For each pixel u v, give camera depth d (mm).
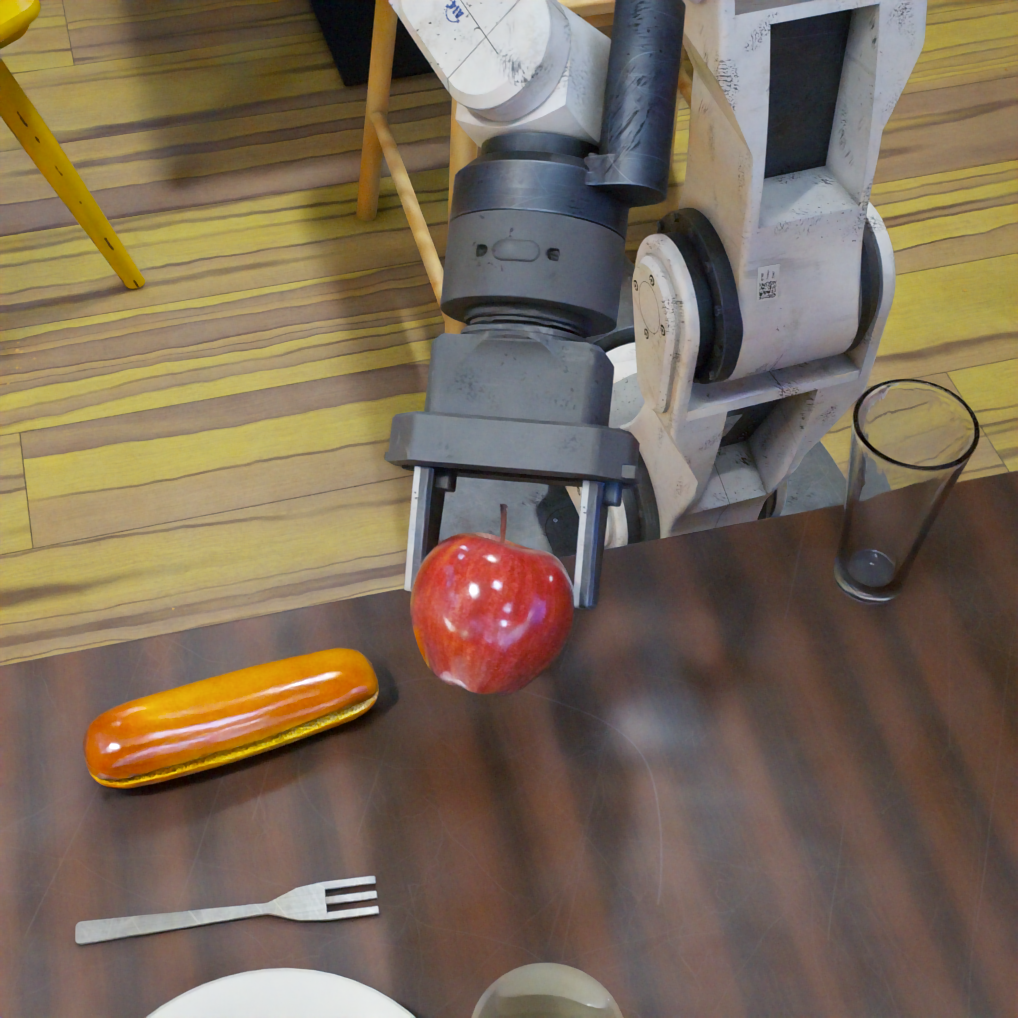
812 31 1159
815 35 1163
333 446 2032
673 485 1489
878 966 807
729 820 858
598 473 755
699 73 1198
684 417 1331
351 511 1964
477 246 766
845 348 1311
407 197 2024
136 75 2528
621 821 856
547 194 759
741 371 1287
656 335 1296
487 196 767
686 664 922
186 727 842
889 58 1144
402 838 848
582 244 762
